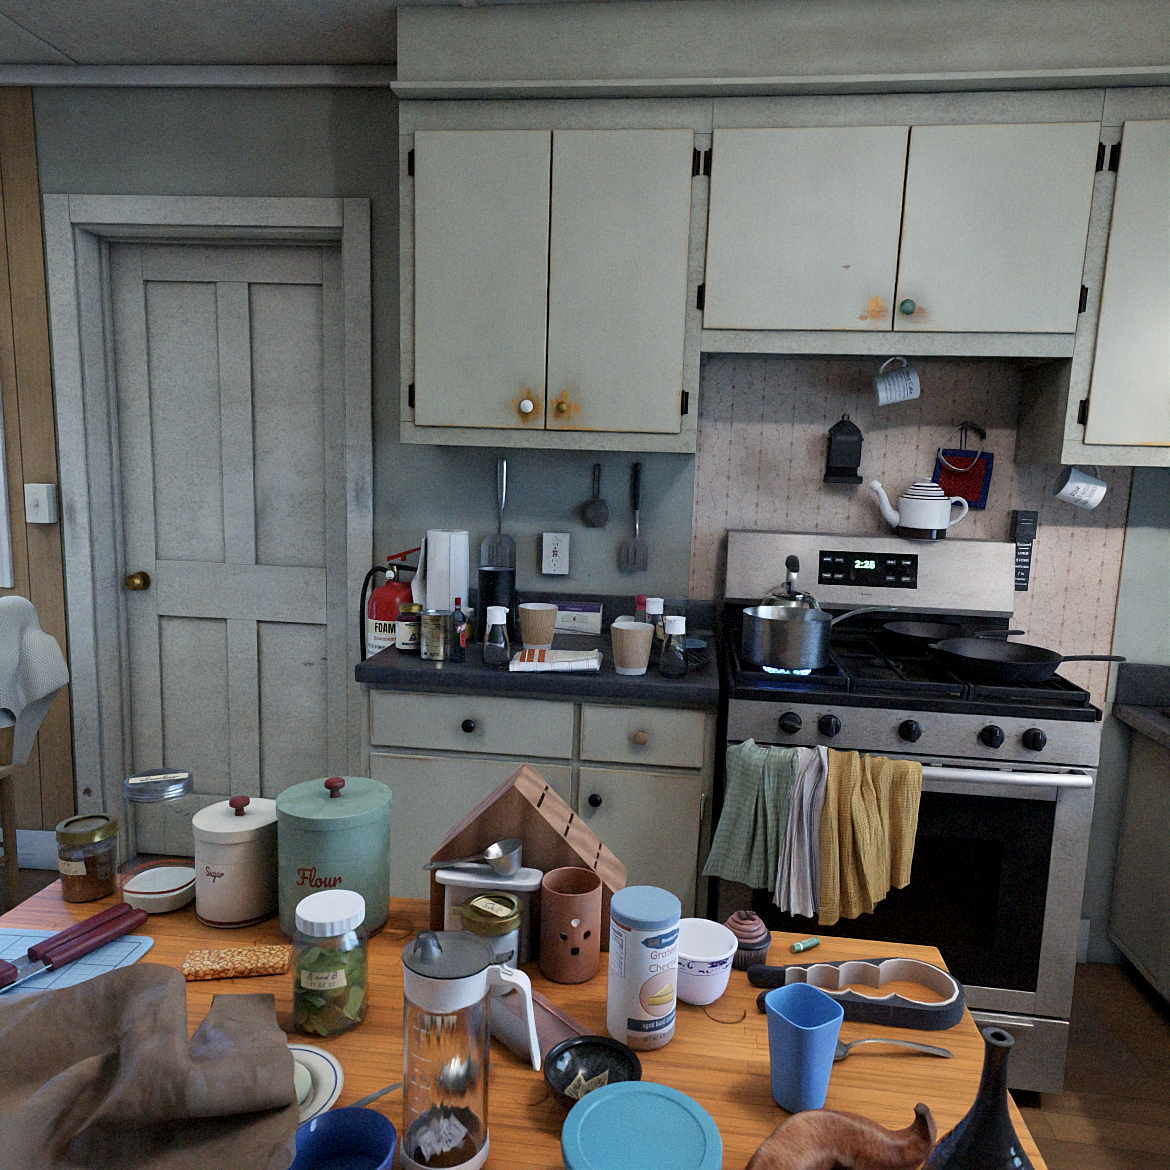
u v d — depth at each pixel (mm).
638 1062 866
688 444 2208
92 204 2608
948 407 2428
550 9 2096
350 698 2731
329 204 2529
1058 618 2472
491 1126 832
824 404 2464
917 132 2043
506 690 2028
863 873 1804
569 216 2156
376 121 2498
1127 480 2402
